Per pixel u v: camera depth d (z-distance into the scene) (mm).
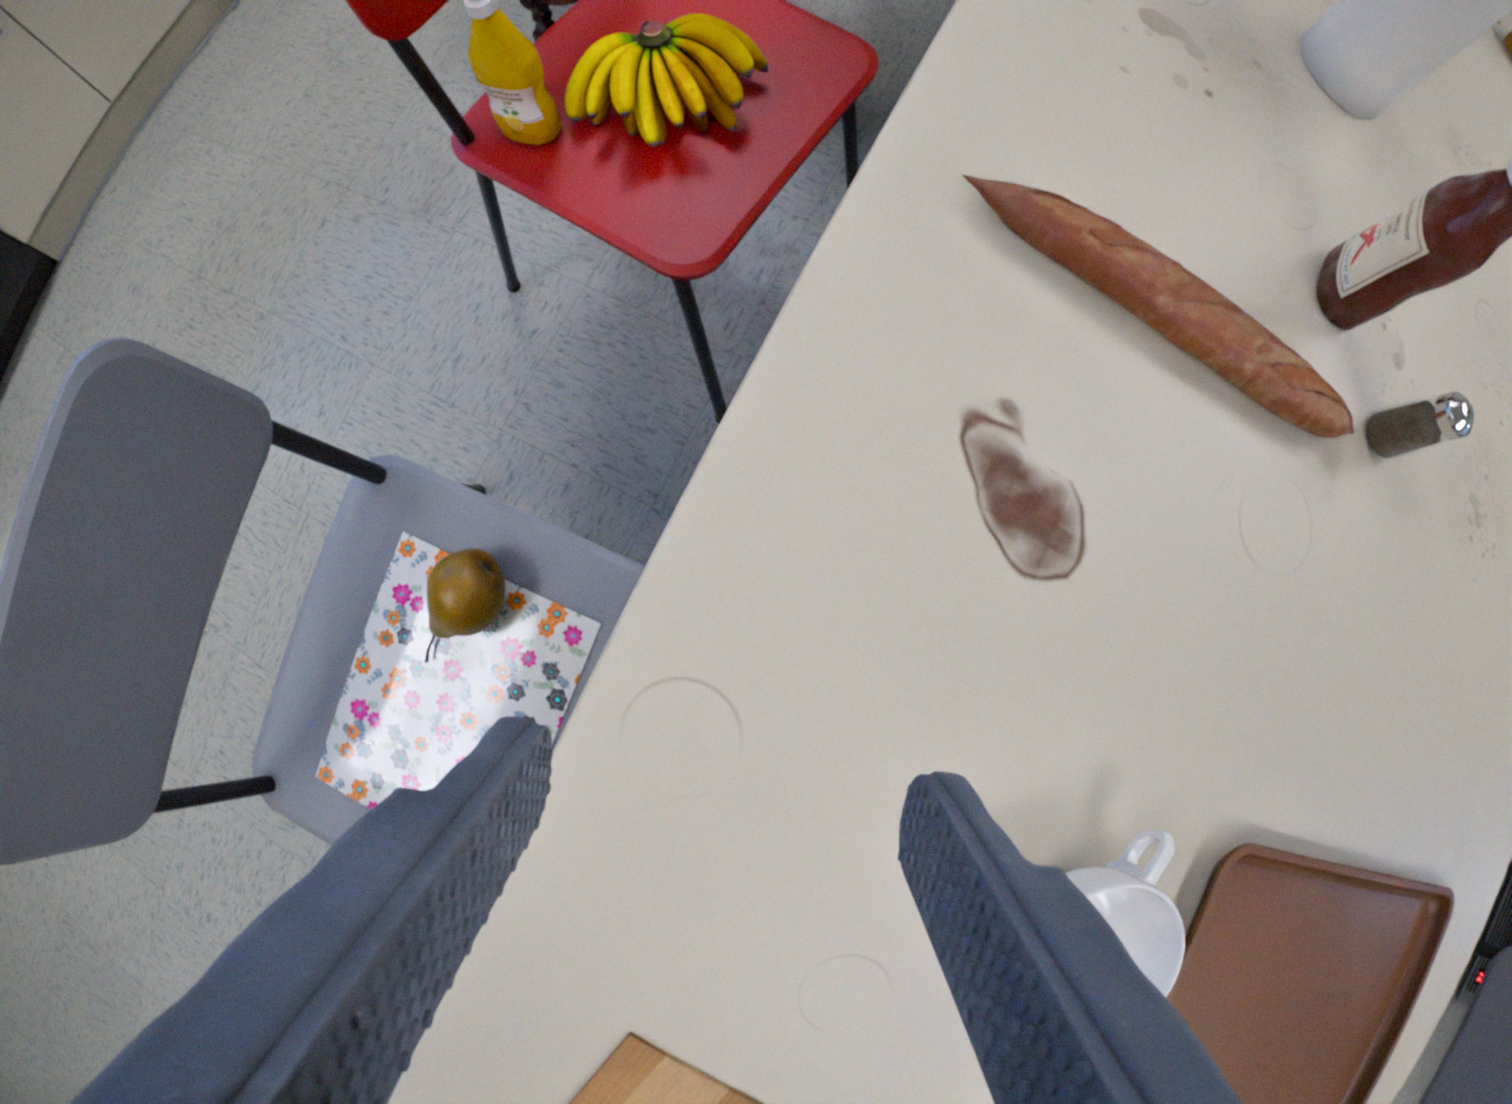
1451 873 361
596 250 1152
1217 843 364
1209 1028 349
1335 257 376
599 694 367
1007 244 390
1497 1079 379
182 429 407
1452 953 356
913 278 387
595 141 697
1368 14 324
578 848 360
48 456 308
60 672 354
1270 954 354
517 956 354
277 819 1067
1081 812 365
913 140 395
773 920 359
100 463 348
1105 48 406
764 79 707
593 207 691
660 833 362
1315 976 352
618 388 1133
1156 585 376
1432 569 380
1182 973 338
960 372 383
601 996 353
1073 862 363
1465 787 367
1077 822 364
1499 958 464
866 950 358
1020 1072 70
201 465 436
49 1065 989
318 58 1187
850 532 375
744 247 1156
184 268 1145
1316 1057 346
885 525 376
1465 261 262
